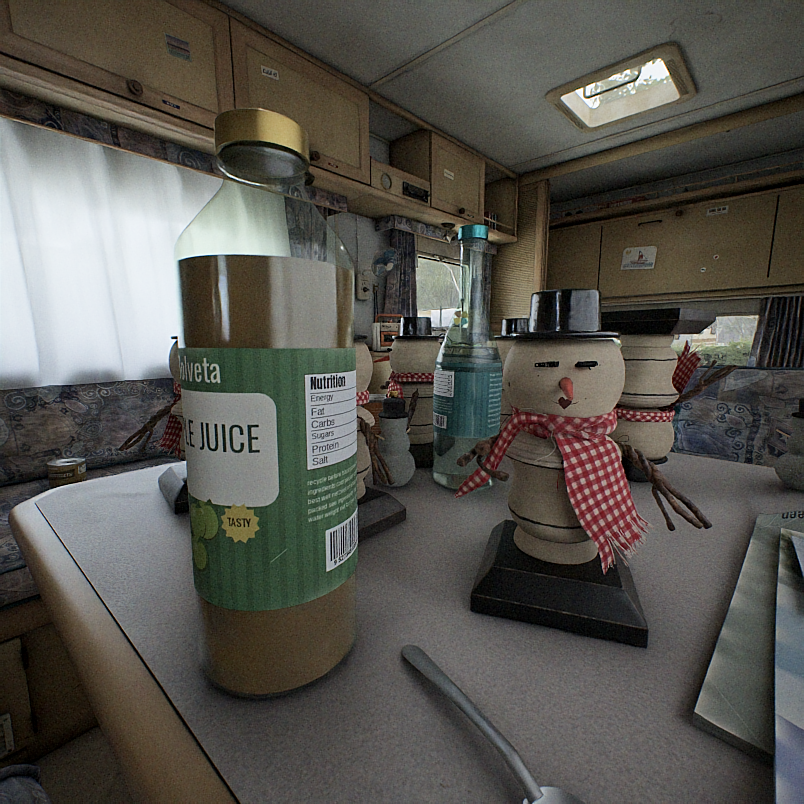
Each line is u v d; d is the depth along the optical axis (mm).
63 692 933
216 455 189
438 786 169
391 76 1797
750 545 344
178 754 185
